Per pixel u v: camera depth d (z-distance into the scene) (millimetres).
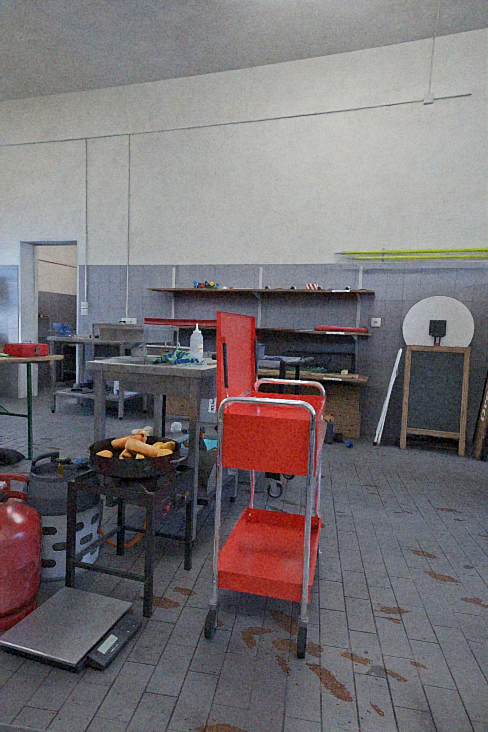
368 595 1848
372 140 4504
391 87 4425
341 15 4032
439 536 2414
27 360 3272
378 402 4621
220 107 4971
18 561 1571
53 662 1408
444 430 4058
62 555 1842
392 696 1356
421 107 4353
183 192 5166
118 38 4472
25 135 5790
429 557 2184
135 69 4980
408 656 1521
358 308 4616
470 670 1477
